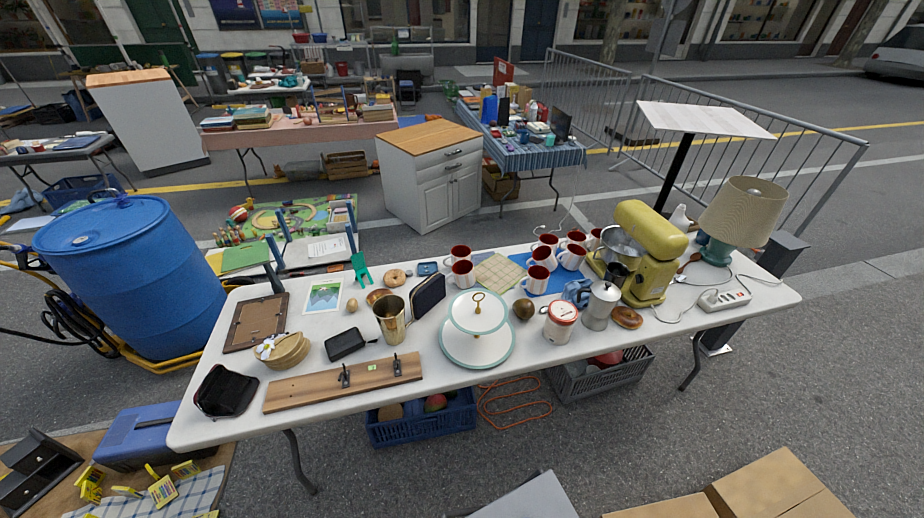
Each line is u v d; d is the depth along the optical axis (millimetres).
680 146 2725
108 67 5232
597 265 1359
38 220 3091
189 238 1792
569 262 1342
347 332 1071
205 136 2993
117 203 1660
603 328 1129
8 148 2947
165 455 1364
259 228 3053
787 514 1114
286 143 3203
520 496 980
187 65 5922
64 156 2946
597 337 1112
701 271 1390
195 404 838
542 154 2770
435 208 2982
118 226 1508
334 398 925
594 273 1370
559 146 2859
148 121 3627
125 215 1578
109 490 1340
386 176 3076
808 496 1156
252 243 2763
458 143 2810
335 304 1210
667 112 2669
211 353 1039
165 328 1726
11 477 1270
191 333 1836
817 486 1180
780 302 1252
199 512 1288
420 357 1041
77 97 5352
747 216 1220
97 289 1490
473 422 1518
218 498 1327
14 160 2895
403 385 965
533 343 1089
